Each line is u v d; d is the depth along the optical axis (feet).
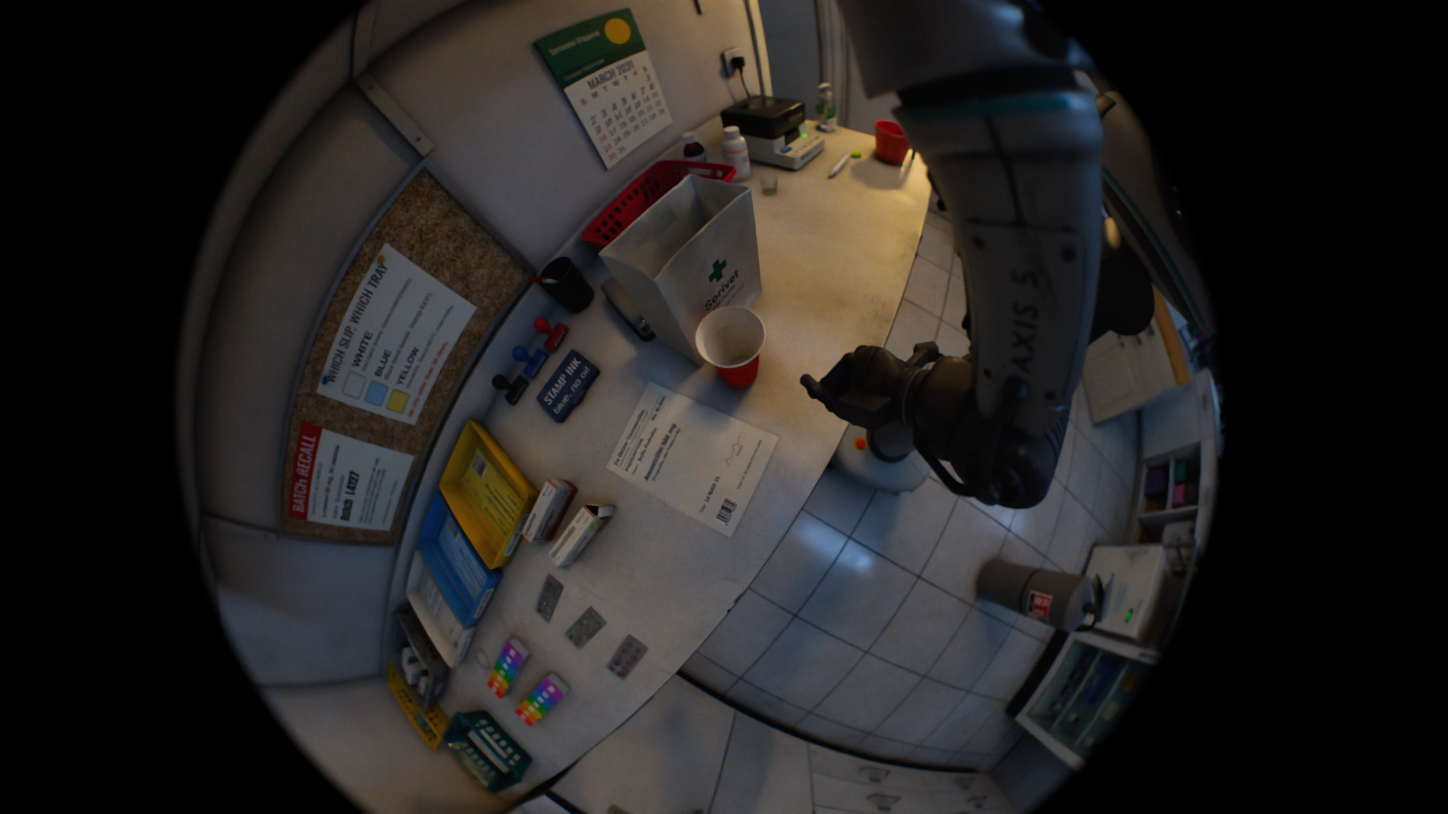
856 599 3.245
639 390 1.506
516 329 1.669
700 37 1.150
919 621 2.858
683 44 1.138
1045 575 1.537
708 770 1.545
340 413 0.806
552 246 1.620
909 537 3.307
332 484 0.803
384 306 0.870
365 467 1.017
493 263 1.316
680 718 2.267
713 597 1.144
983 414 0.291
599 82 1.038
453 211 0.949
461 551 1.477
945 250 4.320
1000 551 2.749
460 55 0.384
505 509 1.480
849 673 2.875
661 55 1.131
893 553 3.306
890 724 2.290
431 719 0.978
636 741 1.686
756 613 3.513
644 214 0.981
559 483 1.329
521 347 1.542
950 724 1.849
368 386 0.934
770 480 1.241
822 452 1.222
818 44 2.378
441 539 1.553
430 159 0.692
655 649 1.113
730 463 1.299
